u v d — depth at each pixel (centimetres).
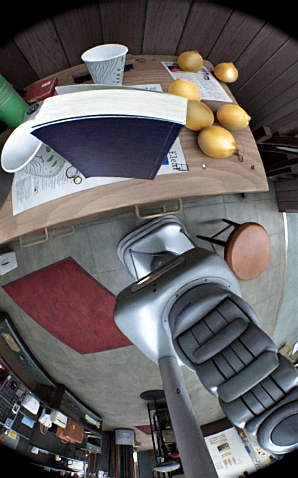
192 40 13.7
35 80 17.1
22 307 112.1
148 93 7.7
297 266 138.7
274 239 128.3
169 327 33.7
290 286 141.3
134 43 15.0
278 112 42.1
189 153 25.8
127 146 13.0
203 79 22.8
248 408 9.7
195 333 25.9
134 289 41.3
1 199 21.1
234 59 18.1
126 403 146.0
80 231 110.4
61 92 7.4
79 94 7.1
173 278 35.5
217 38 11.3
